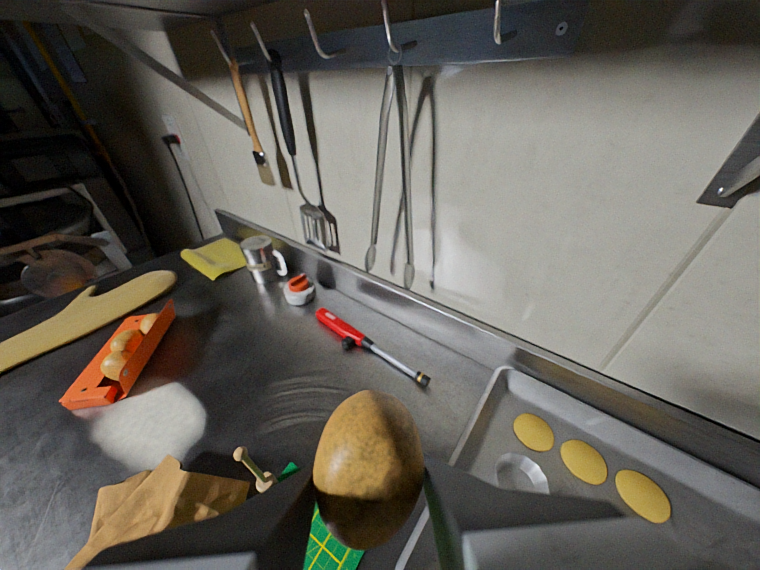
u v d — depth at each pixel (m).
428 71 0.318
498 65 0.276
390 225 0.474
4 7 0.379
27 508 0.327
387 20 0.265
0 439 0.392
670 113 0.224
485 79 0.288
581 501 0.064
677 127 0.226
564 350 0.391
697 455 0.324
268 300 0.625
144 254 1.710
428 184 0.390
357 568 0.280
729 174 0.219
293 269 0.725
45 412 0.423
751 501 0.299
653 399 0.333
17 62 1.668
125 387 0.423
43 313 0.608
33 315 0.603
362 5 0.325
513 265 0.373
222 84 0.562
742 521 0.300
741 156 0.211
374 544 0.083
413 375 0.445
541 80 0.262
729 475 0.307
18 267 0.789
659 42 0.210
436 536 0.084
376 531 0.082
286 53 0.423
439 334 0.499
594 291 0.327
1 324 0.583
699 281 0.265
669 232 0.261
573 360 0.390
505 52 0.266
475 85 0.296
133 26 0.527
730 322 0.267
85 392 0.422
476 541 0.052
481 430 0.374
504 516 0.061
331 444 0.088
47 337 0.530
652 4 0.204
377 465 0.082
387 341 0.520
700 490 0.320
